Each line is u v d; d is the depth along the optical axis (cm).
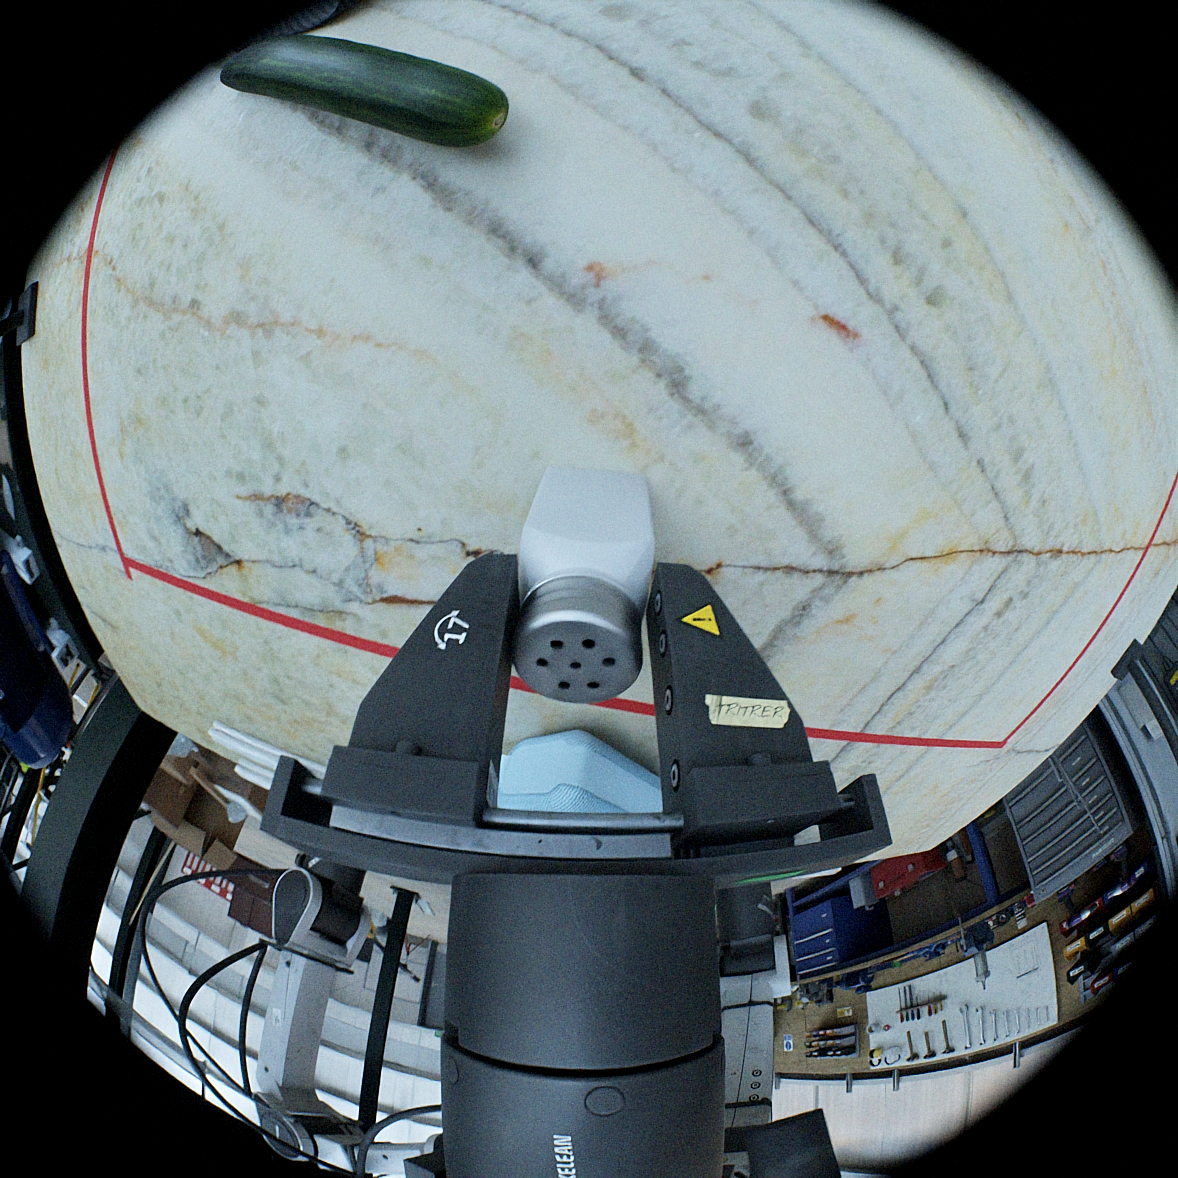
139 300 11.6
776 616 24.0
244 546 22.7
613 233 13.2
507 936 5.7
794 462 18.5
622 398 17.4
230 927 522.4
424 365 16.6
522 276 14.3
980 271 11.0
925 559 21.0
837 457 18.1
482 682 10.6
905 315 13.5
